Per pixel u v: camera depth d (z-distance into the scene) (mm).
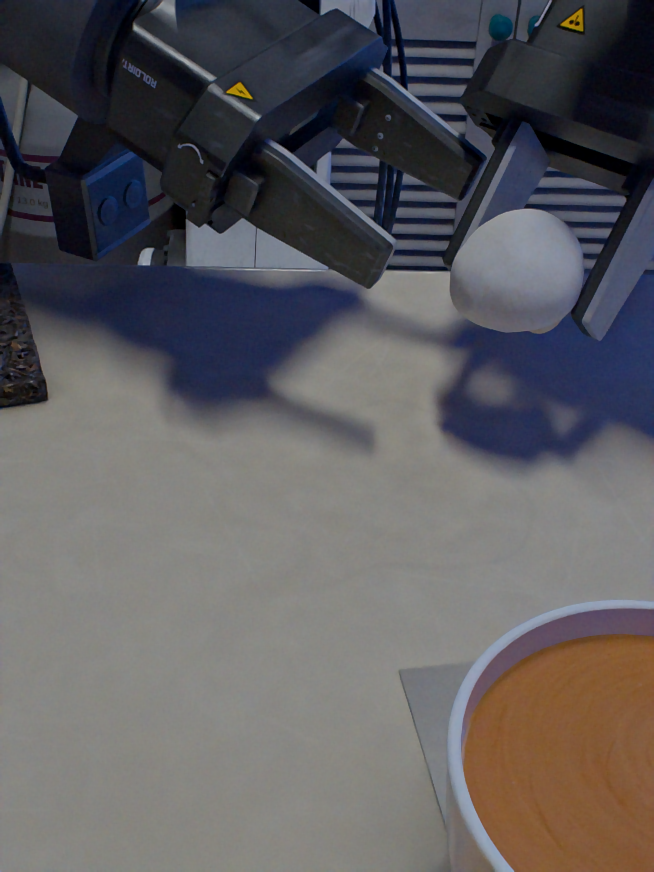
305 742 344
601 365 510
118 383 483
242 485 435
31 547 404
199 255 844
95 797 326
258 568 401
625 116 414
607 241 422
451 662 371
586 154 456
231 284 550
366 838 320
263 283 552
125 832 318
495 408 481
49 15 434
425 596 394
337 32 460
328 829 321
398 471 446
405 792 332
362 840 319
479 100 452
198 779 332
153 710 351
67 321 519
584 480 447
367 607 389
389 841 319
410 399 483
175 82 422
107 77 456
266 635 377
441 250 1677
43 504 422
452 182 475
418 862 315
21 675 359
